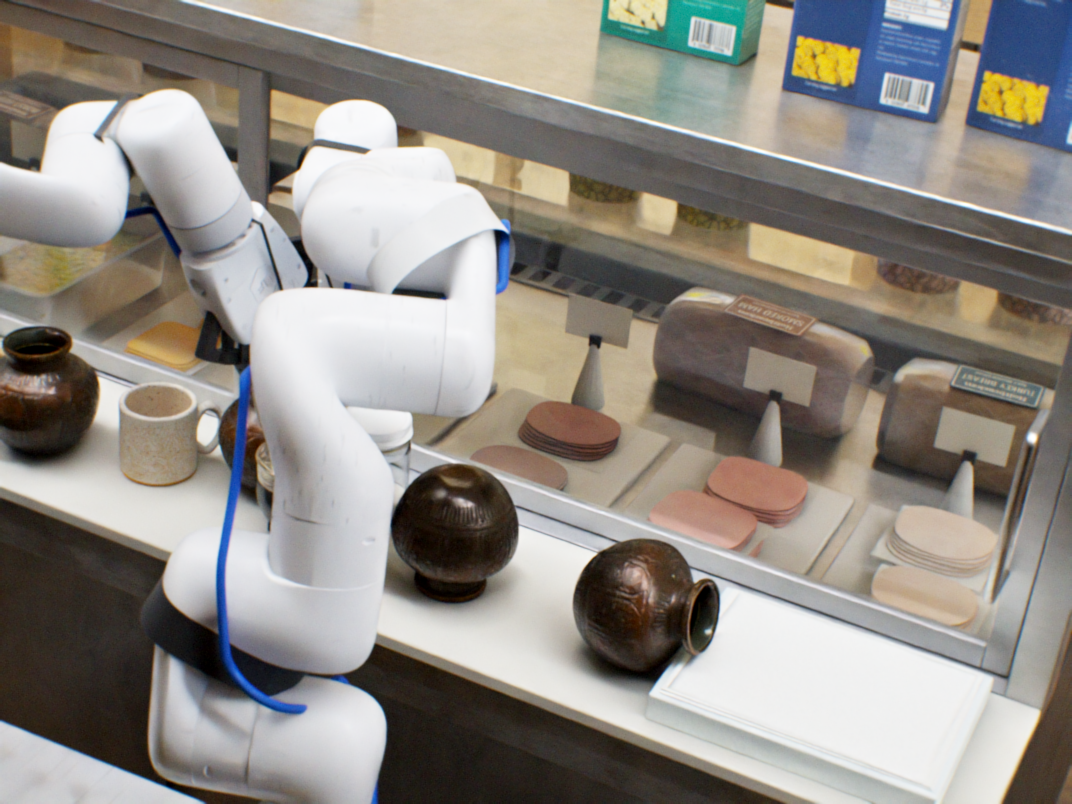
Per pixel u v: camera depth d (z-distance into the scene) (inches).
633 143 71.25
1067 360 68.38
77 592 85.74
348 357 52.67
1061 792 117.30
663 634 71.10
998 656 74.85
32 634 88.44
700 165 70.67
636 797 76.98
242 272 67.54
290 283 69.67
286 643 53.04
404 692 75.14
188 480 82.37
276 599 52.78
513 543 75.11
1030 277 66.62
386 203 55.37
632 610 70.45
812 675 71.96
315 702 54.57
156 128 62.90
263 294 68.74
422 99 75.02
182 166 63.63
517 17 79.77
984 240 66.83
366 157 65.73
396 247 55.15
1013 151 71.26
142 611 54.23
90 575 80.77
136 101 64.45
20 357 80.21
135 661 85.90
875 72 73.05
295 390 51.40
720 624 74.30
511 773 79.62
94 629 86.27
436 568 74.07
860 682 71.81
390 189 55.66
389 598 76.14
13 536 82.00
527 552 79.90
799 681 71.55
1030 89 71.40
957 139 71.83
